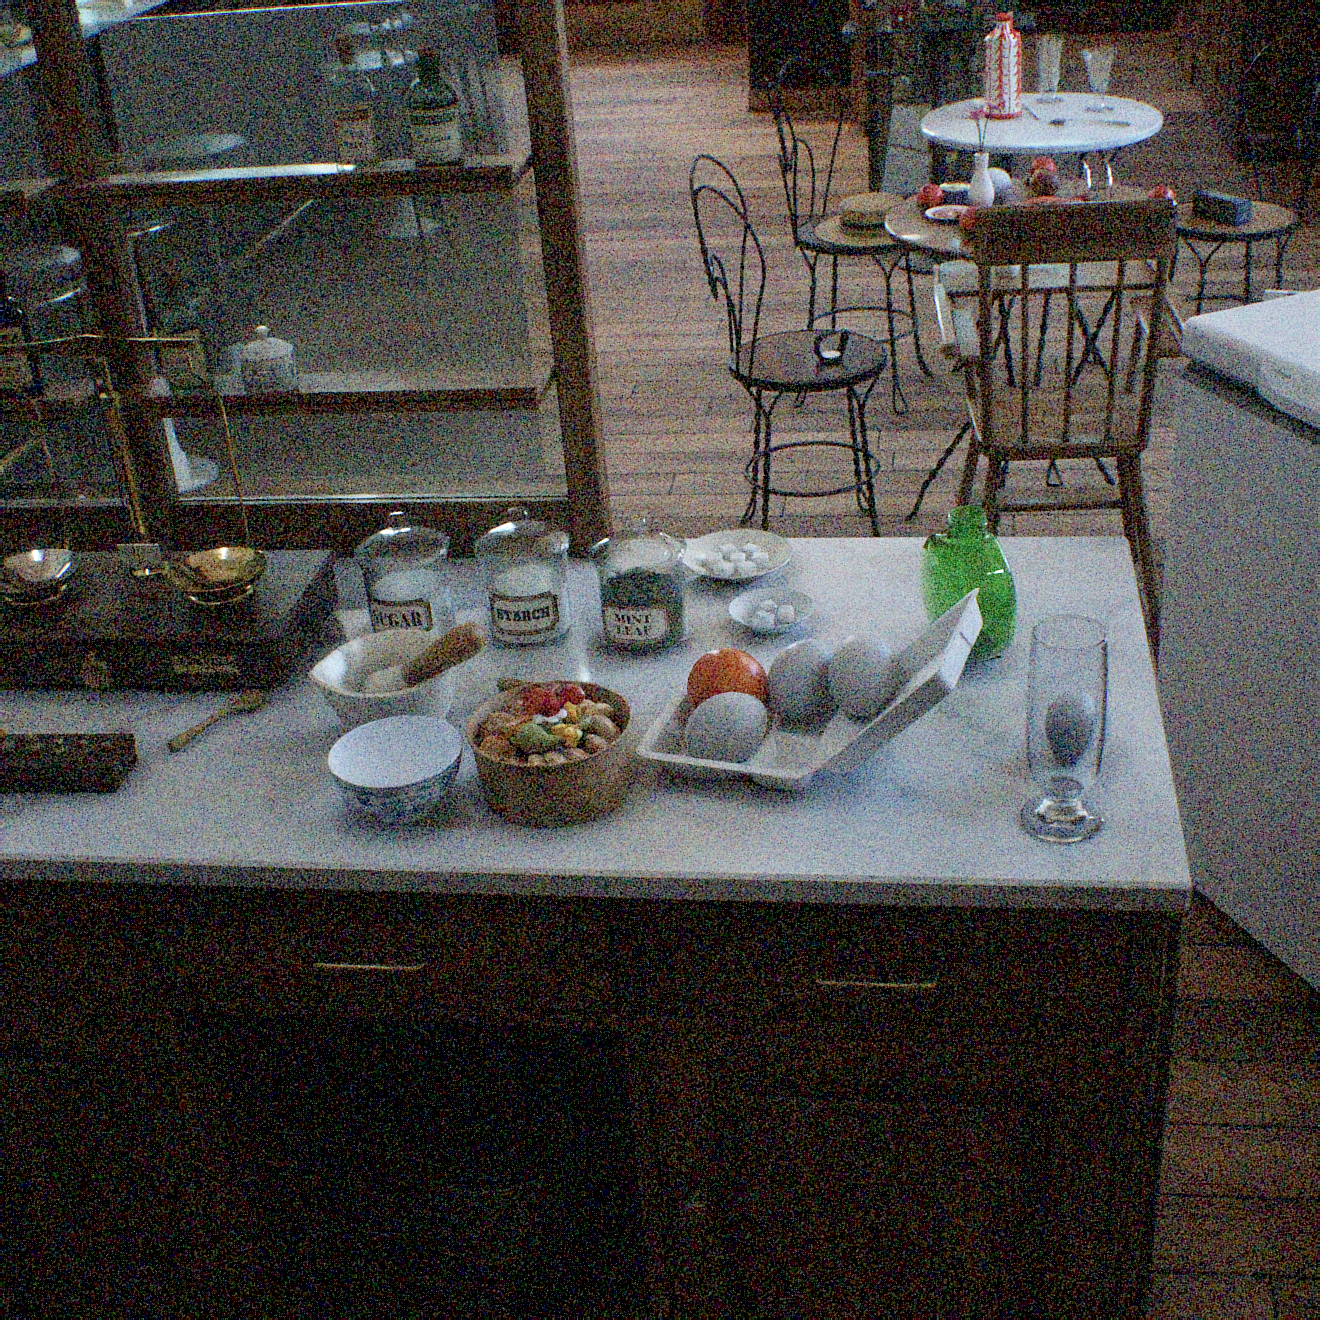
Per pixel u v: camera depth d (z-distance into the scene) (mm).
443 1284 2174
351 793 1567
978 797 1576
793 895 1504
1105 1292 1728
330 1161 2168
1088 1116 1621
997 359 5175
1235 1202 2343
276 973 1678
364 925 1633
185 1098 1778
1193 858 2852
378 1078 2350
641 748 1631
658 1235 1775
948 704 1718
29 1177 1876
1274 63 6727
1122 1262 1704
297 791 1669
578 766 1552
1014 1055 1599
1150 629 3260
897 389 5022
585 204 7043
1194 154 7060
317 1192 2123
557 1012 1653
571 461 2001
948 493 4382
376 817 1620
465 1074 2190
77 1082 1794
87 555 1999
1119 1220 1678
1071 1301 1739
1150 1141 1671
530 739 1570
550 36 1776
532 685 1668
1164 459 4467
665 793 1619
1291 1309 2183
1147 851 1487
